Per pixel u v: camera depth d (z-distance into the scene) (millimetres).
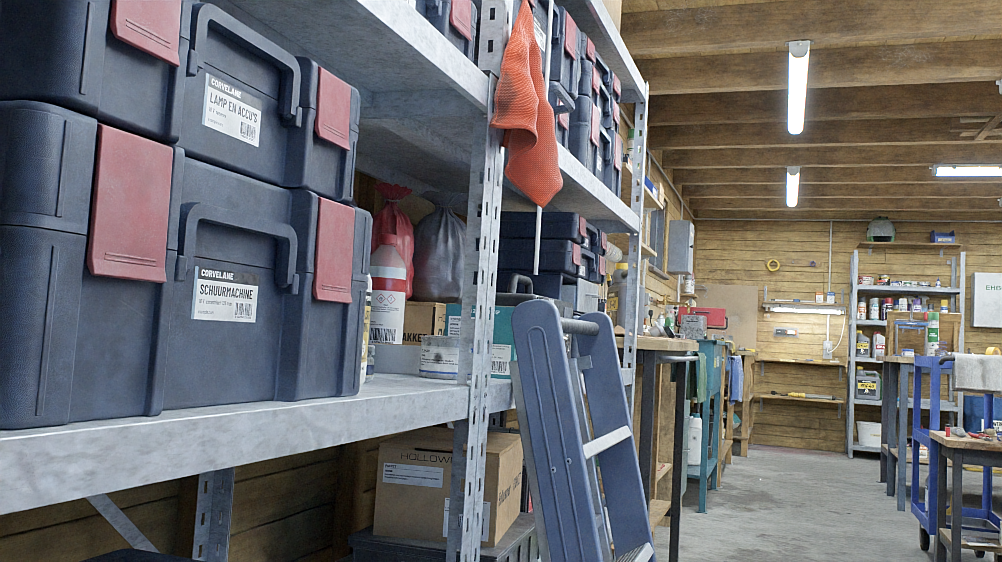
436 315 1564
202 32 641
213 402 689
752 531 3896
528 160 1212
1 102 506
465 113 1217
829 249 7477
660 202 4339
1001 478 6230
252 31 703
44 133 501
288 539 1638
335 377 847
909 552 3662
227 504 1298
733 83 4014
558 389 1262
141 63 582
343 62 1136
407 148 1652
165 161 596
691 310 6488
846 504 4752
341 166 862
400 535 1507
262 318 749
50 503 492
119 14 548
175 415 612
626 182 3760
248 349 731
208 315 678
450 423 2250
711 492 4880
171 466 589
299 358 772
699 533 3788
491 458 1489
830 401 7084
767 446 7404
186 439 603
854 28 3282
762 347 7594
